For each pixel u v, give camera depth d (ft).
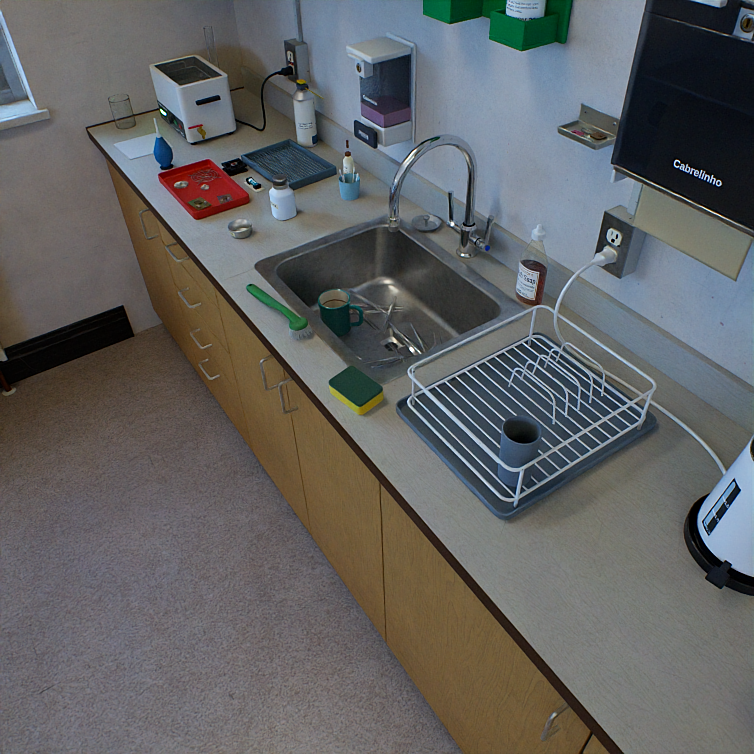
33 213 7.863
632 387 4.275
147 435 8.137
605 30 3.796
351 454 4.524
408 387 4.373
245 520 7.195
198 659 6.105
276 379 5.374
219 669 6.032
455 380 4.388
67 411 8.478
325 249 5.676
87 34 7.125
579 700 2.918
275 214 5.956
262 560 6.833
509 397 4.260
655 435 4.008
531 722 3.736
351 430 4.115
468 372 4.436
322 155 6.894
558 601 3.258
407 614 4.925
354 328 5.711
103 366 9.082
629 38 3.689
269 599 6.517
